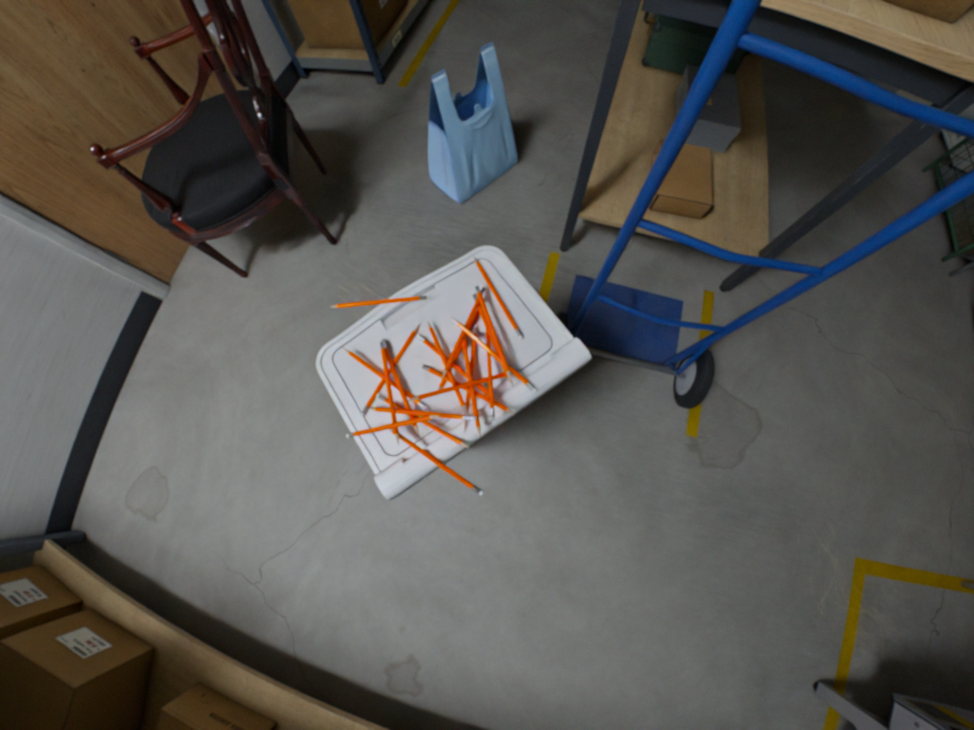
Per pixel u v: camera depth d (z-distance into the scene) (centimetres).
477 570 98.4
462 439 51.7
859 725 67.3
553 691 88.9
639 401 109.8
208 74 61.6
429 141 115.0
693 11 47.5
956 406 104.4
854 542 95.2
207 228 92.9
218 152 89.5
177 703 67.6
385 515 103.2
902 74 43.0
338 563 99.8
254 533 102.6
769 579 94.2
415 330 57.7
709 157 99.4
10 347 77.7
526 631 93.6
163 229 118.8
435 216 130.8
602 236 126.1
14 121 64.6
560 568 97.8
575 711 87.2
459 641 93.3
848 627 88.6
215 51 58.8
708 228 100.9
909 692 81.4
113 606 82.3
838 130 139.3
